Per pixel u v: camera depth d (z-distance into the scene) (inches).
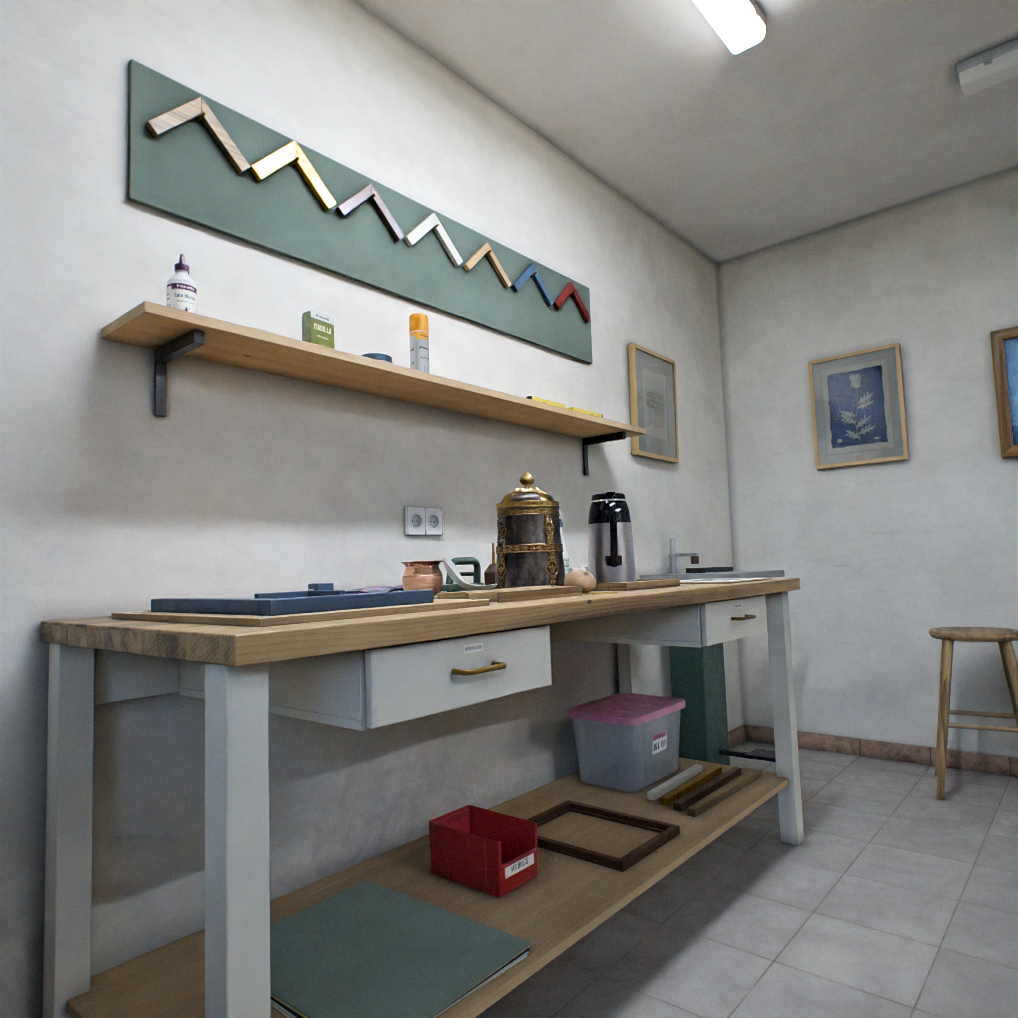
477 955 52.98
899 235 133.52
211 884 35.46
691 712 118.74
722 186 124.82
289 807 67.41
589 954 68.91
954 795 110.47
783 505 145.78
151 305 52.53
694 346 145.08
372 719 41.10
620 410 120.37
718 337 154.93
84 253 57.29
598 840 75.27
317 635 37.66
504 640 50.44
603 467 114.84
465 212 93.61
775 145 112.98
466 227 92.58
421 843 76.11
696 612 76.05
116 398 58.31
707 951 68.73
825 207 133.58
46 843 51.26
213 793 35.67
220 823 35.10
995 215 123.69
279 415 69.86
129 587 57.95
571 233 112.93
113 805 55.79
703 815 81.60
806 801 110.04
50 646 52.30
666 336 135.73
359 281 78.63
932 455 128.59
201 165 64.94
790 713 94.61
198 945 56.54
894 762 129.09
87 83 58.48
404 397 80.60
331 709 43.15
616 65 93.62
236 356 63.52
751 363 151.35
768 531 147.60
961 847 90.92
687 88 98.65
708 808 83.58
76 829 50.97
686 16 85.62
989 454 122.94
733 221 137.87
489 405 86.00
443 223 89.26
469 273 92.33
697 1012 59.49
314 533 71.90
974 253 125.52
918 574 129.33
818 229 142.45
